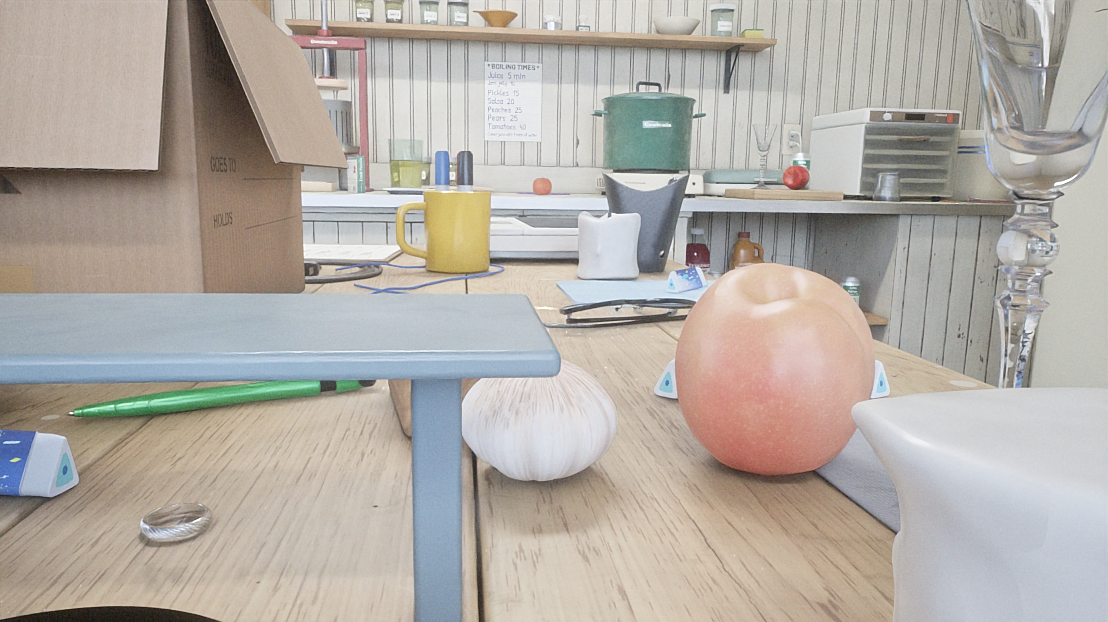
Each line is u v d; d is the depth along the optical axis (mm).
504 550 238
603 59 2875
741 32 2918
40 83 391
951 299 2549
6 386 408
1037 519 104
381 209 2277
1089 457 111
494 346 158
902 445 122
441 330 174
